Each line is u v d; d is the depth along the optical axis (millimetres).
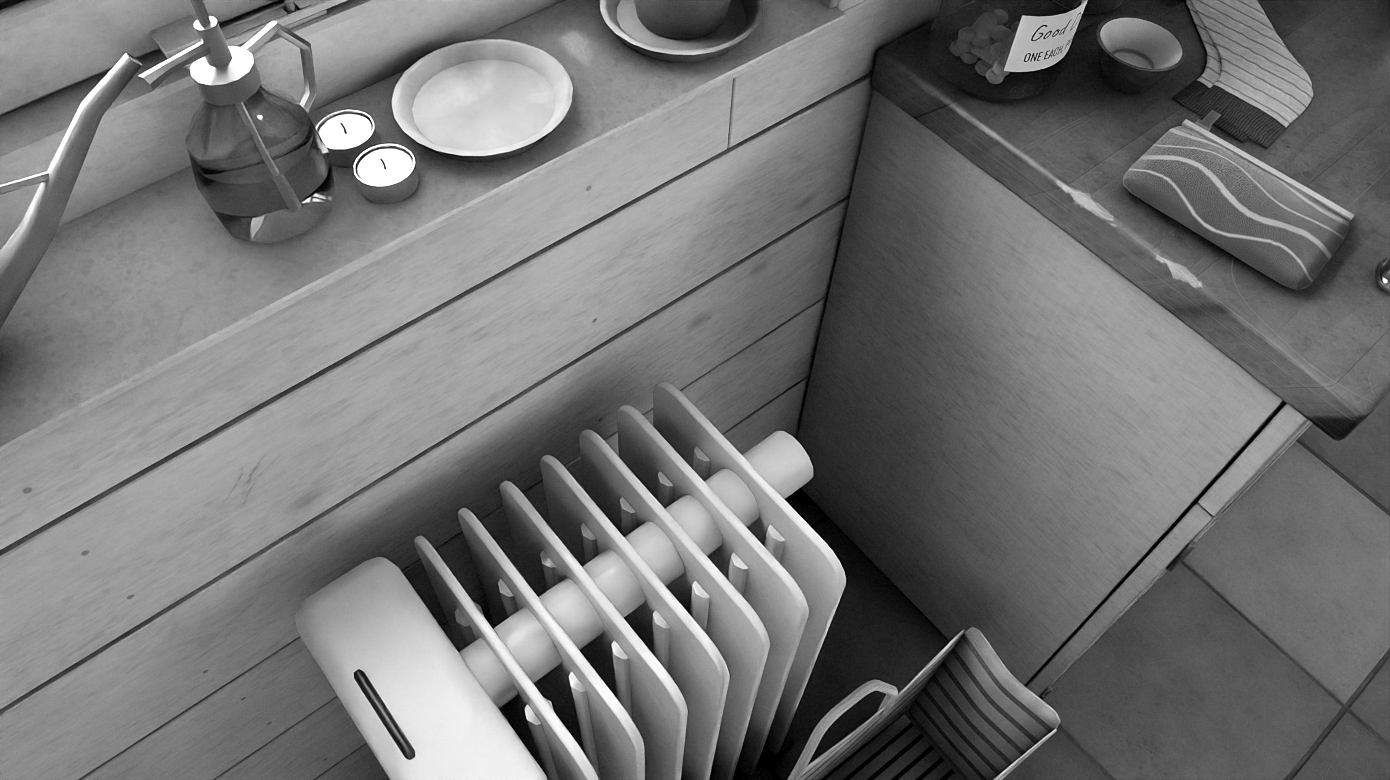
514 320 772
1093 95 814
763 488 813
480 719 689
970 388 990
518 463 922
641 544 801
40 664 674
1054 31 746
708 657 742
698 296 933
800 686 992
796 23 757
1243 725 1327
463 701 695
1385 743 1319
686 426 874
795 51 775
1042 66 773
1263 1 905
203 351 589
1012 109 799
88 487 599
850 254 1034
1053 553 1020
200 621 764
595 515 793
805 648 925
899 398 1100
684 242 855
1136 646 1387
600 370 907
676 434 903
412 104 677
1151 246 721
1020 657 1177
